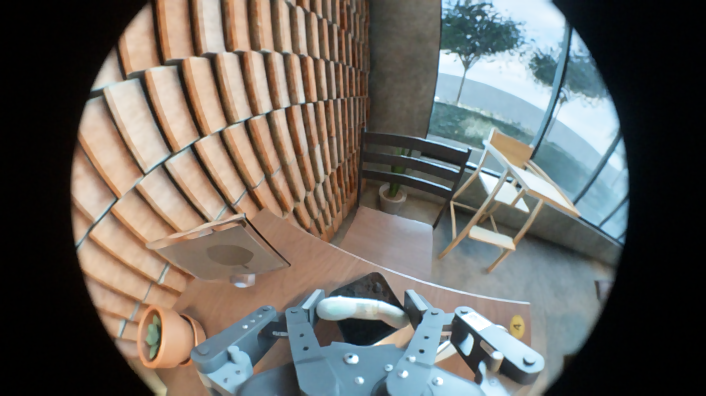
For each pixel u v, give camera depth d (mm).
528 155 445
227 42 132
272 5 140
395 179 558
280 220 256
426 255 456
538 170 372
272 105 342
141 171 84
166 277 122
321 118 516
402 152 774
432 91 715
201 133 201
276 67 260
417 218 1138
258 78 238
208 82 147
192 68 98
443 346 66
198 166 200
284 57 282
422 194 1293
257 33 163
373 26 552
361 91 761
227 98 197
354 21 416
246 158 298
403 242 509
